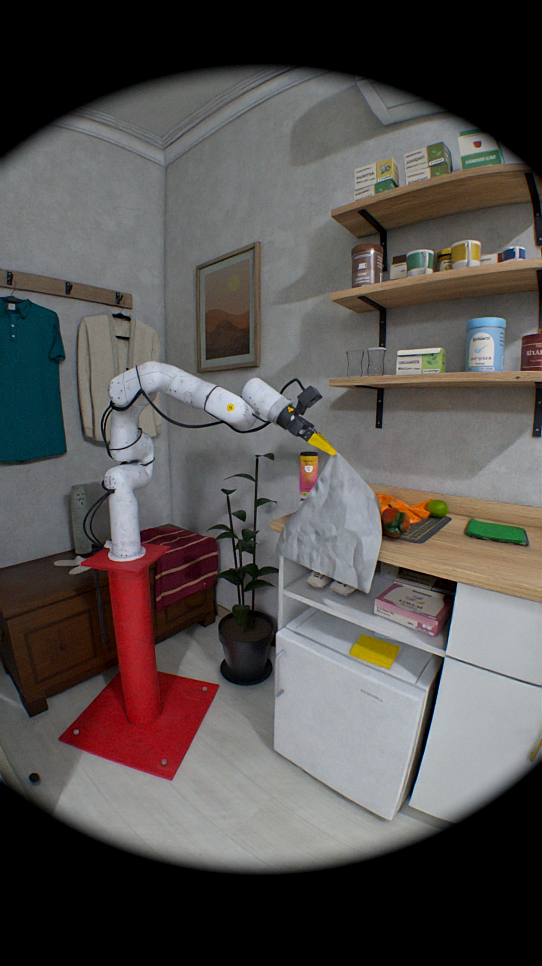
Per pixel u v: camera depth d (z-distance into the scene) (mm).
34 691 1250
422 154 918
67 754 1095
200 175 1730
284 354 1526
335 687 935
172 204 1905
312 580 1099
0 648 1464
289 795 994
